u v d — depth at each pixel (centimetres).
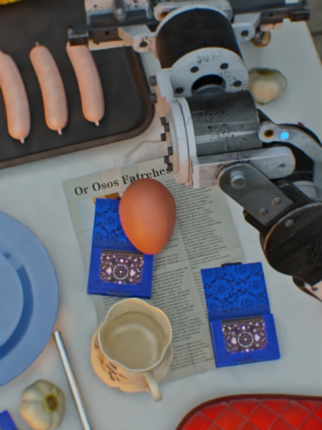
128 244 100.5
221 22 64.4
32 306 96.4
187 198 103.0
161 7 65.2
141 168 103.8
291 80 108.8
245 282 100.2
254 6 67.7
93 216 101.6
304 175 63.4
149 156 104.4
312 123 107.2
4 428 92.5
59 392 93.1
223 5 65.8
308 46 110.5
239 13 67.8
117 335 96.6
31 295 96.9
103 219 101.3
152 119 103.8
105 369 92.4
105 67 107.3
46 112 103.0
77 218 101.4
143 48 66.6
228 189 57.9
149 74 107.7
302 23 111.4
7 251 98.5
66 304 98.4
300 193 59.5
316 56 110.2
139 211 95.9
